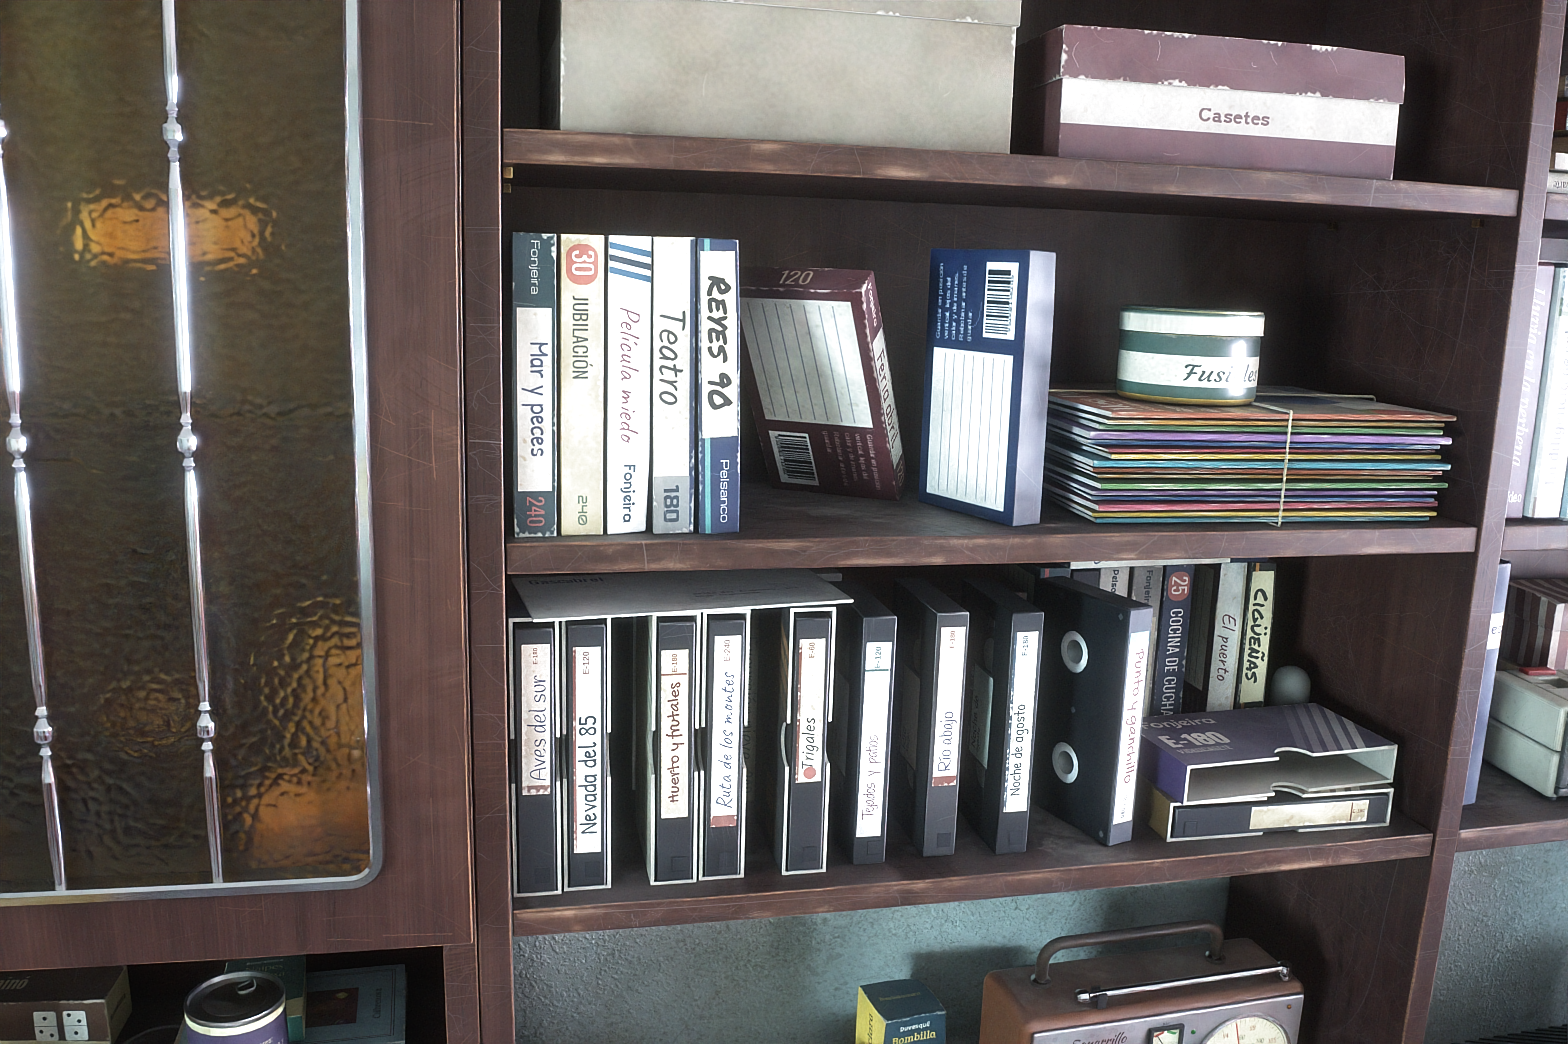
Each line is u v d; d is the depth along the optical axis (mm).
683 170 773
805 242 1049
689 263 798
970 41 821
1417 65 997
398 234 718
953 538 852
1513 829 1009
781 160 778
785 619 878
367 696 759
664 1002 1180
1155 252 1117
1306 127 877
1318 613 1140
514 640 850
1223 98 862
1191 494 910
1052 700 1003
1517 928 1393
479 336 757
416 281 726
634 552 807
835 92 806
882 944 1217
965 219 1074
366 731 763
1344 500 932
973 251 896
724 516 833
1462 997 1395
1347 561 1099
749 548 823
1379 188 870
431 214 720
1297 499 926
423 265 725
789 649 868
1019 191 869
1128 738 944
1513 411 927
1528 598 1214
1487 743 1130
